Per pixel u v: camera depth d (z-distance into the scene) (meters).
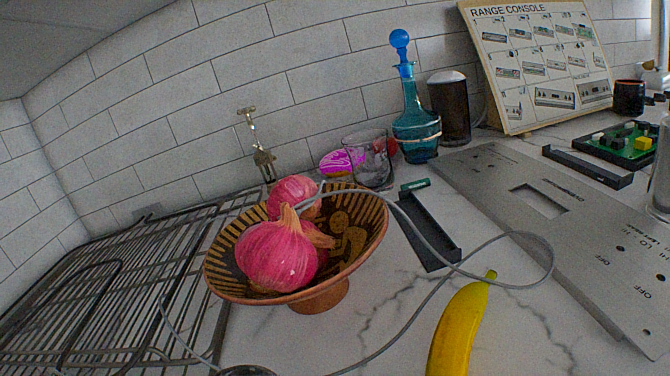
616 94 0.447
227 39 0.520
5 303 0.344
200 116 0.578
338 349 0.221
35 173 0.505
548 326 0.173
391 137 0.587
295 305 0.270
